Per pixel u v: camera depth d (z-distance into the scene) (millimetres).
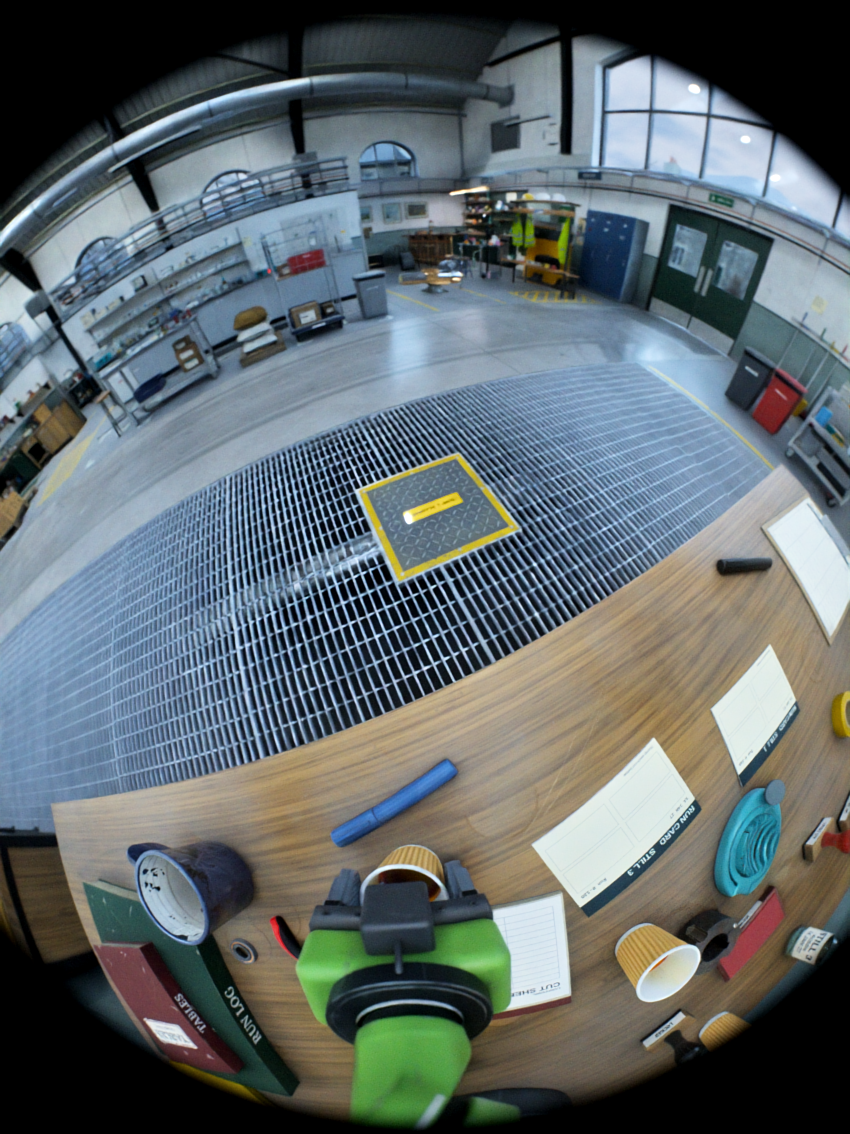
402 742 245
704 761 197
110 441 2735
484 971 58
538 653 275
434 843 198
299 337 3027
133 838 176
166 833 188
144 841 177
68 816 166
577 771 218
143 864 118
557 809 203
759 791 153
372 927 74
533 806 207
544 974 110
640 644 267
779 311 1644
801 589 260
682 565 305
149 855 123
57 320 2773
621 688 249
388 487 1600
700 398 2079
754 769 174
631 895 145
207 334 3484
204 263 2789
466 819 208
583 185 2755
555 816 200
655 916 125
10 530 2387
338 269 3597
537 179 3340
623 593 296
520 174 3501
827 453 1770
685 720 222
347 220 3206
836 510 1329
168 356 3374
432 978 52
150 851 123
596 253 3565
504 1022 82
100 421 3467
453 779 226
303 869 185
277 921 146
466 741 242
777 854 110
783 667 220
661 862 156
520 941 135
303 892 172
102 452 2617
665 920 119
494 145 3134
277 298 3594
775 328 1868
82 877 120
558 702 251
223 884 139
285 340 3260
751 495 355
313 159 3017
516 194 4067
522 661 273
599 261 3641
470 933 80
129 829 181
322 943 71
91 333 2420
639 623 278
